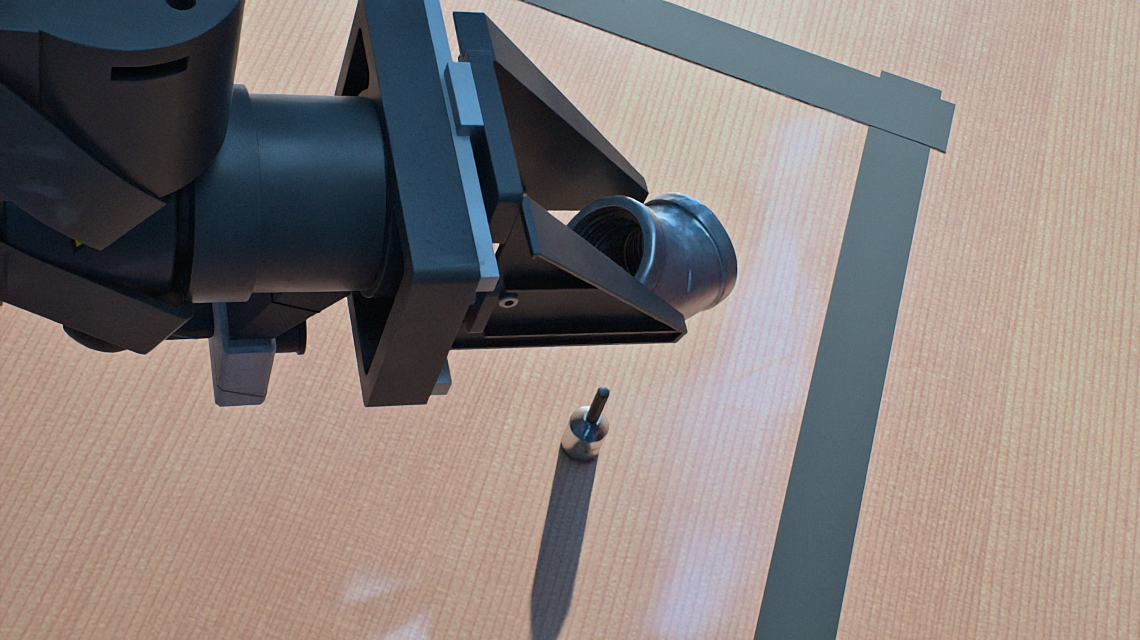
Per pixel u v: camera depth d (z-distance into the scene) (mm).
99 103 361
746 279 752
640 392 709
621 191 535
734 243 762
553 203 533
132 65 352
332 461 664
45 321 673
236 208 424
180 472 650
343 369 688
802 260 764
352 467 665
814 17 849
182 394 667
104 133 370
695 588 666
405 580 644
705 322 735
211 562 633
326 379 684
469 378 697
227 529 641
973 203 803
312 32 780
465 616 641
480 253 426
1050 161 827
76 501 635
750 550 680
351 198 436
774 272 758
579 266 452
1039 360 760
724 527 683
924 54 850
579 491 679
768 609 667
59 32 345
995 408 741
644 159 778
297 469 660
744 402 717
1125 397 758
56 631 608
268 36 773
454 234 426
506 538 661
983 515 710
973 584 691
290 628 625
